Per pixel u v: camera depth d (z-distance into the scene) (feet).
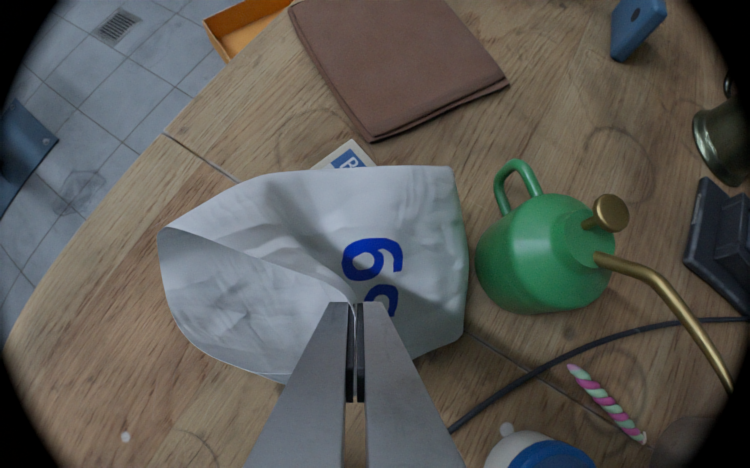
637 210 1.001
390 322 0.336
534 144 1.024
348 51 1.007
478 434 0.785
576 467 0.644
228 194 0.476
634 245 0.966
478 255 0.865
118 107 4.050
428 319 0.736
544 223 0.682
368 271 0.624
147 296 0.798
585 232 0.637
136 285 0.802
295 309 0.625
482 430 0.788
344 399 0.251
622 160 1.047
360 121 0.953
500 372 0.830
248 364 0.468
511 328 0.863
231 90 0.976
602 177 1.019
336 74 0.982
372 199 0.602
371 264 0.617
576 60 1.148
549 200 0.722
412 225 0.638
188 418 0.734
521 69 1.104
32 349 0.726
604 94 1.118
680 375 0.868
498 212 0.949
